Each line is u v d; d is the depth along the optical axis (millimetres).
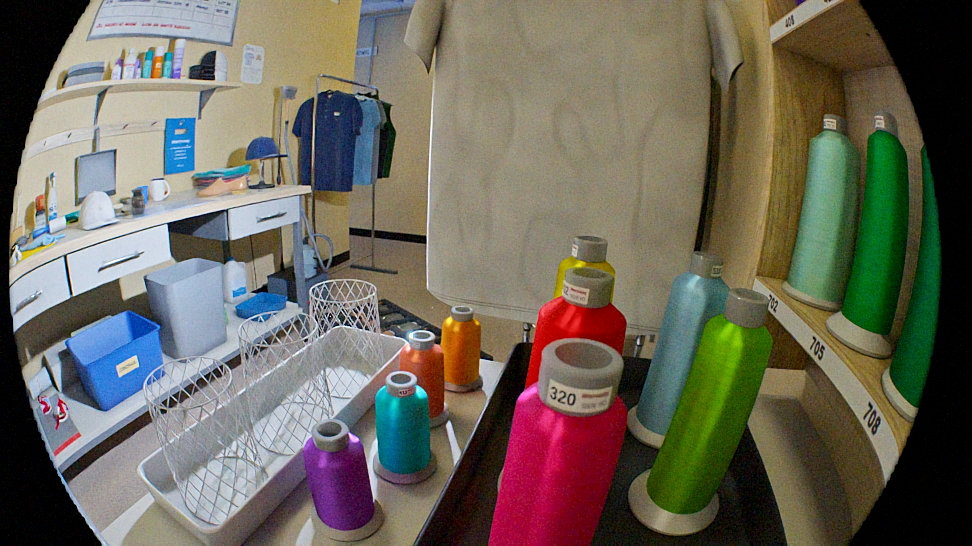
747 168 569
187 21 1605
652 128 575
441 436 296
